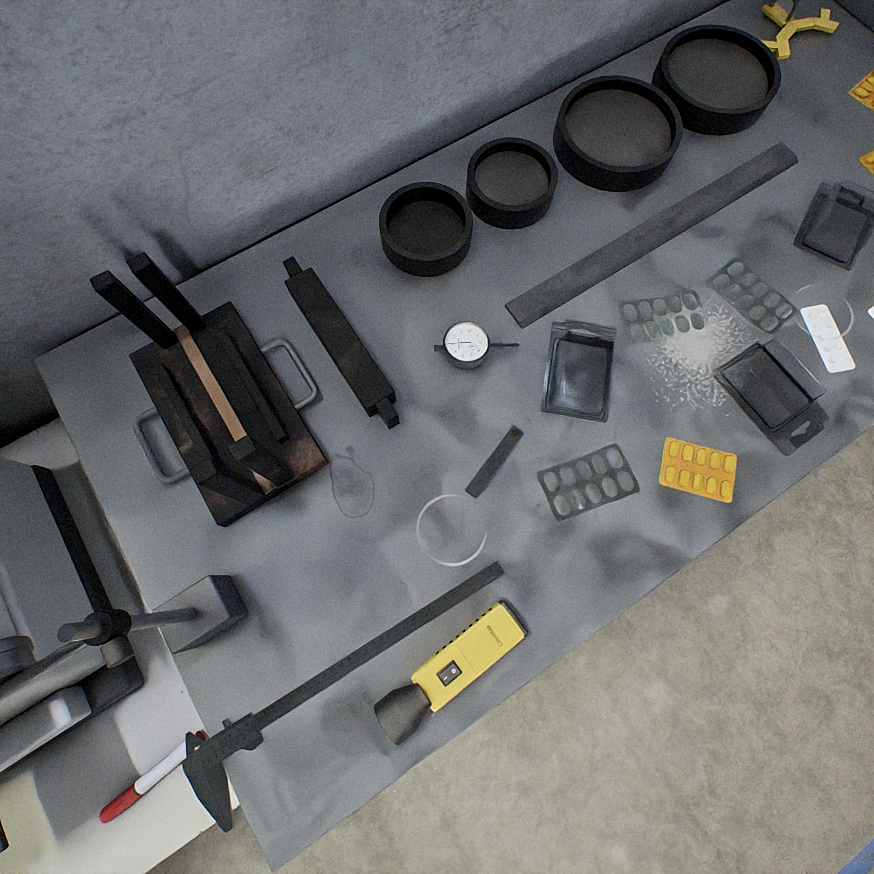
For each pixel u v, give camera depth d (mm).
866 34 796
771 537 1439
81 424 604
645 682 1330
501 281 664
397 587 553
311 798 496
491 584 555
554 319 648
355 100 598
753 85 732
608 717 1305
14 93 412
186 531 569
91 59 422
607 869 1212
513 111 770
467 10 582
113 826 598
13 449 728
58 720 563
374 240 680
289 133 585
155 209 569
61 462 723
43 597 559
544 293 652
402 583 554
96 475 586
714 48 752
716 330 645
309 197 683
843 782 1267
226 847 1219
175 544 565
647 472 592
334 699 521
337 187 696
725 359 634
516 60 687
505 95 731
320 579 555
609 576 558
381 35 548
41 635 525
